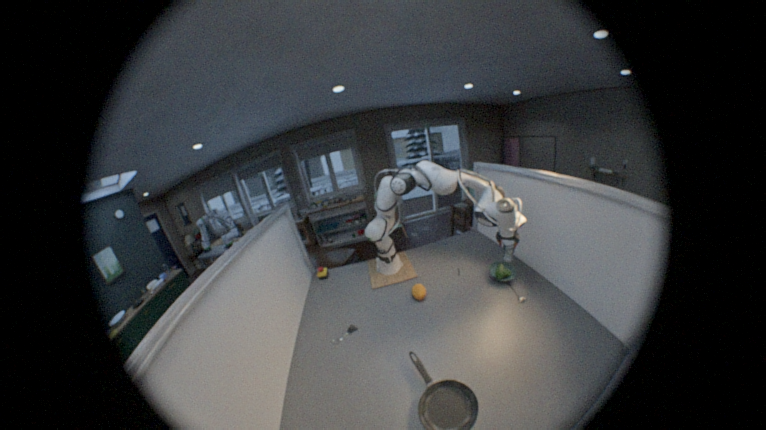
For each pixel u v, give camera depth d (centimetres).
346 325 72.7
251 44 49.3
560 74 91.7
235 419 16.8
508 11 39.0
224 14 24.0
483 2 38.2
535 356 34.1
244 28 37.0
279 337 55.3
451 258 104.0
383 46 87.2
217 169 256.4
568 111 148.8
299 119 218.8
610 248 27.4
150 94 30.8
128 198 89.5
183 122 77.5
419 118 291.1
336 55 88.7
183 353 16.2
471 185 64.5
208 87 62.1
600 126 103.0
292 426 28.1
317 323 75.4
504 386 30.5
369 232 86.2
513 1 30.5
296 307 79.3
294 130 265.1
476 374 38.6
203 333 24.3
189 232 284.2
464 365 43.3
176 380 10.8
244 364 31.9
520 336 44.1
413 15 56.0
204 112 85.2
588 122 120.9
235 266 46.1
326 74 113.3
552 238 57.7
